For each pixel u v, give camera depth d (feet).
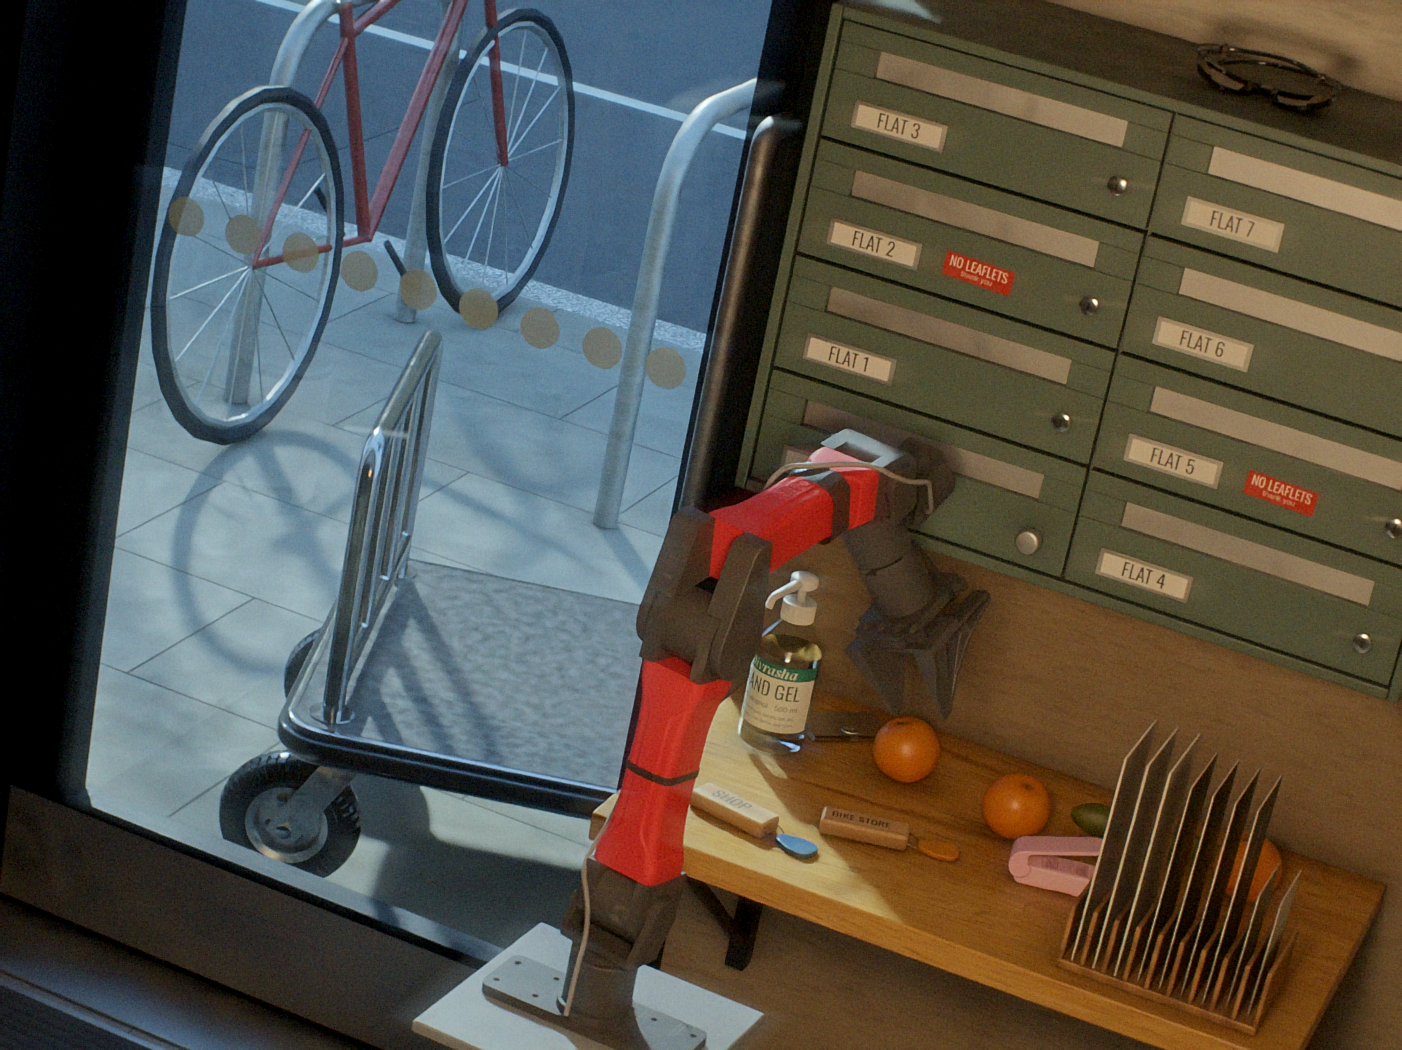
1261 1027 9.951
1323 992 10.239
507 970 9.494
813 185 10.201
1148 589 10.144
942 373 10.212
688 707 9.010
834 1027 12.100
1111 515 10.127
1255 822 9.714
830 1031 12.112
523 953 9.669
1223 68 10.203
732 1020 9.532
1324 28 10.316
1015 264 10.013
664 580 9.009
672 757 9.070
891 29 9.936
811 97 11.071
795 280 10.318
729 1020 9.529
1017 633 11.351
